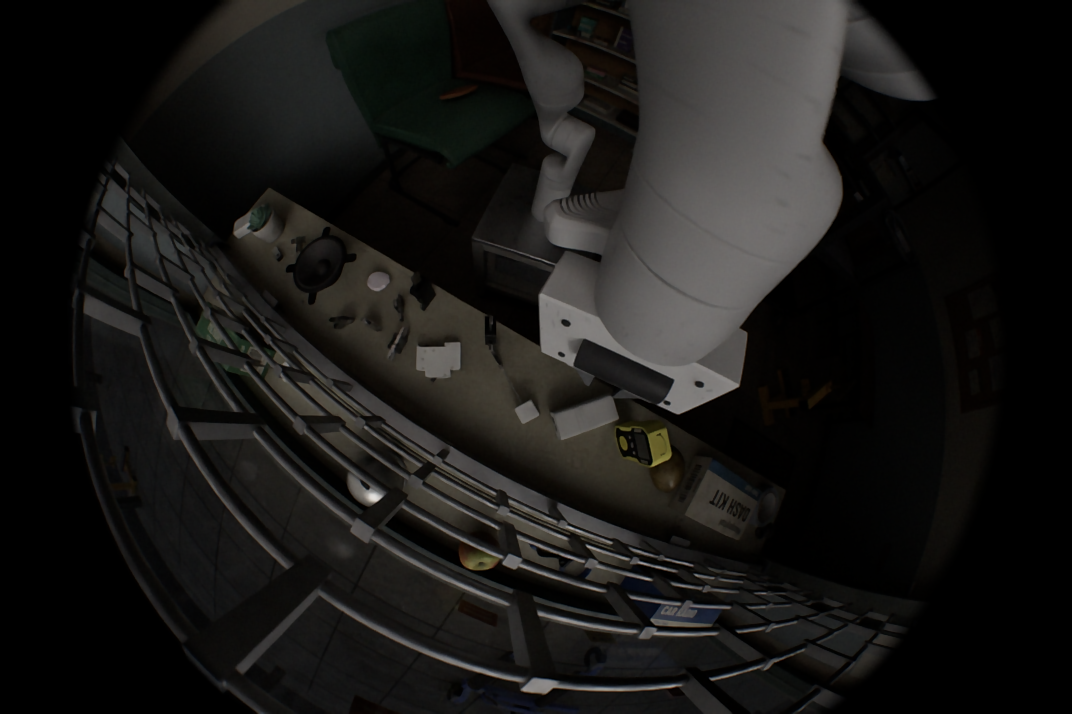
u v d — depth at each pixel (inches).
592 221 5.53
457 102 31.65
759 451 47.43
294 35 10.68
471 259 46.42
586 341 7.12
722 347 5.77
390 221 45.64
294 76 16.23
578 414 19.17
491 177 51.39
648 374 6.76
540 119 16.93
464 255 46.38
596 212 5.63
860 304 44.77
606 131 61.72
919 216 24.85
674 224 2.68
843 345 55.54
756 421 49.12
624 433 18.97
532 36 7.45
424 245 45.61
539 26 44.51
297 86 17.97
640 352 4.98
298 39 11.73
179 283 12.33
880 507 23.72
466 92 30.84
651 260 3.36
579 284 6.47
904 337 32.67
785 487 46.77
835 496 38.78
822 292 66.64
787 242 2.01
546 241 30.26
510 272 39.48
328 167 34.42
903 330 33.37
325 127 28.00
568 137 19.20
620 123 58.32
